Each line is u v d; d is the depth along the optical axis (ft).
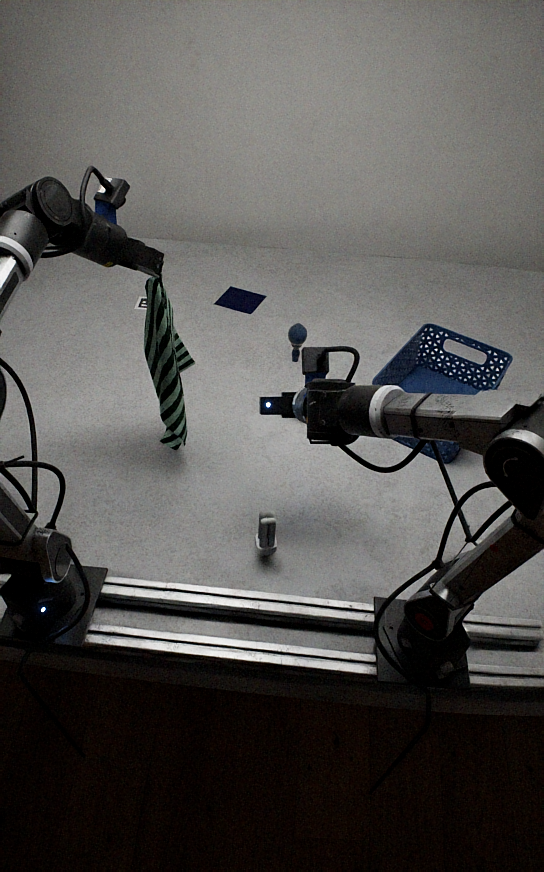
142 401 3.866
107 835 4.111
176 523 3.156
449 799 4.370
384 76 4.502
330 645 2.689
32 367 4.085
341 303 4.825
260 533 2.840
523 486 1.538
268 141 5.024
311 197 5.366
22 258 1.861
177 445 3.559
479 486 2.063
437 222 5.417
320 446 3.618
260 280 5.051
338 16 4.180
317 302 4.825
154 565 2.964
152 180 5.380
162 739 4.677
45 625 2.511
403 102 4.647
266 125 4.921
